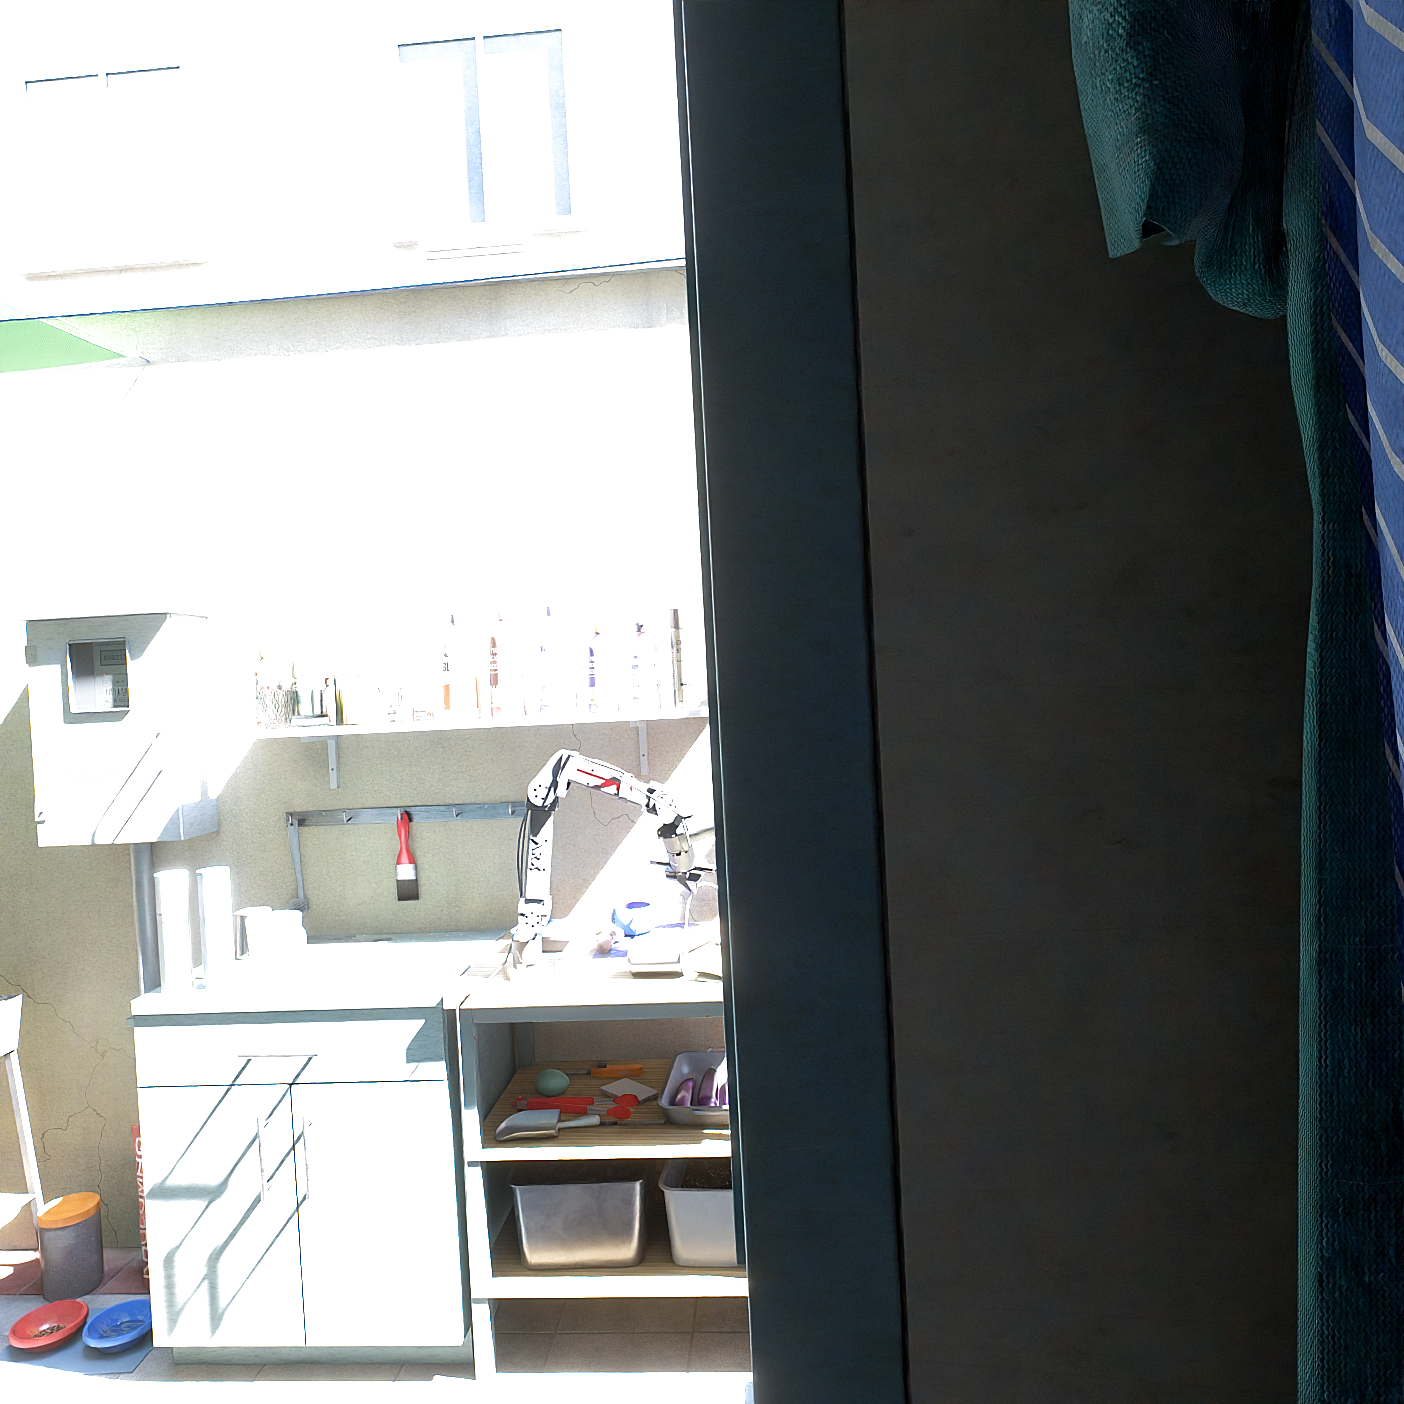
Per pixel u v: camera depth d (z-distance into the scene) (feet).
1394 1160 0.556
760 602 0.942
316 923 8.442
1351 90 0.417
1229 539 0.898
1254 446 0.895
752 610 0.942
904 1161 0.930
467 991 6.615
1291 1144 0.905
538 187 20.165
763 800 0.945
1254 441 0.895
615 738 8.232
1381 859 0.549
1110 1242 0.918
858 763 0.938
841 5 0.939
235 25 20.571
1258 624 0.898
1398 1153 0.556
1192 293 0.896
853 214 0.925
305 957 7.648
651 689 7.847
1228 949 0.905
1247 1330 0.911
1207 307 0.895
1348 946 0.554
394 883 8.388
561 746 8.265
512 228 20.027
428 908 8.372
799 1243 0.951
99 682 8.229
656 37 19.979
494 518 8.265
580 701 8.246
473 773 8.321
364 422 8.325
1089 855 0.912
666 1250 7.047
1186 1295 0.914
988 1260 0.926
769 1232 0.953
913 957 0.925
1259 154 0.608
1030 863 0.916
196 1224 6.797
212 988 6.938
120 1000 8.577
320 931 8.441
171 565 8.466
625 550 8.195
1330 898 0.556
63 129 20.831
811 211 0.931
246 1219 6.772
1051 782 0.913
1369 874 0.549
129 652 7.946
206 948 6.940
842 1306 0.950
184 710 8.078
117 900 8.560
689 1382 6.611
